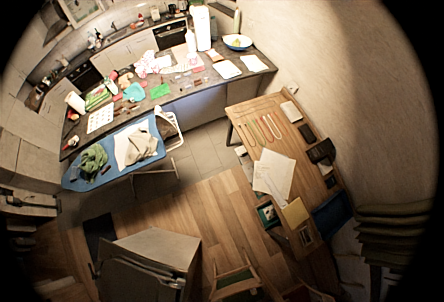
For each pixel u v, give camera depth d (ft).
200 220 4.924
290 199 2.747
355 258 2.196
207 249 4.547
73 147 2.848
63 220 4.710
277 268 4.137
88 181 2.572
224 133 6.073
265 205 4.817
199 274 4.199
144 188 5.363
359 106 1.735
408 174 0.929
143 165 2.699
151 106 3.108
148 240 3.153
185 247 3.342
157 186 5.384
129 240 2.750
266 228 4.726
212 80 3.316
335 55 1.729
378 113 1.379
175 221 4.920
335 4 1.020
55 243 4.150
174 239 3.784
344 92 1.946
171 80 3.325
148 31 5.320
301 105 3.335
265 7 2.484
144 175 5.549
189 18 6.677
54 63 4.275
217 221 4.897
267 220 4.629
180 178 5.476
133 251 2.295
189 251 3.123
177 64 3.536
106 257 2.045
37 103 3.823
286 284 3.834
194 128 6.199
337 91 2.099
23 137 2.773
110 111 3.150
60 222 4.651
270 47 3.310
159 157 2.741
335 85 2.081
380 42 0.749
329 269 3.051
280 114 3.462
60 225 4.590
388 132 1.271
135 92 3.188
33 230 3.894
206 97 4.486
